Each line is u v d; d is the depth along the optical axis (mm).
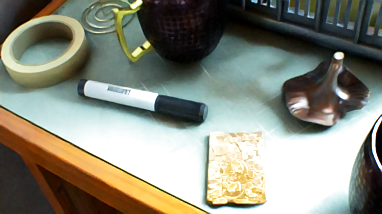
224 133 442
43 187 692
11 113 482
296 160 415
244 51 512
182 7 425
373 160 287
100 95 471
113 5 586
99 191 441
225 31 536
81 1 599
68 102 484
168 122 456
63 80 504
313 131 434
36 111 480
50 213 840
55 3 602
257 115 452
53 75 493
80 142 449
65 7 594
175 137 443
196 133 444
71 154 440
